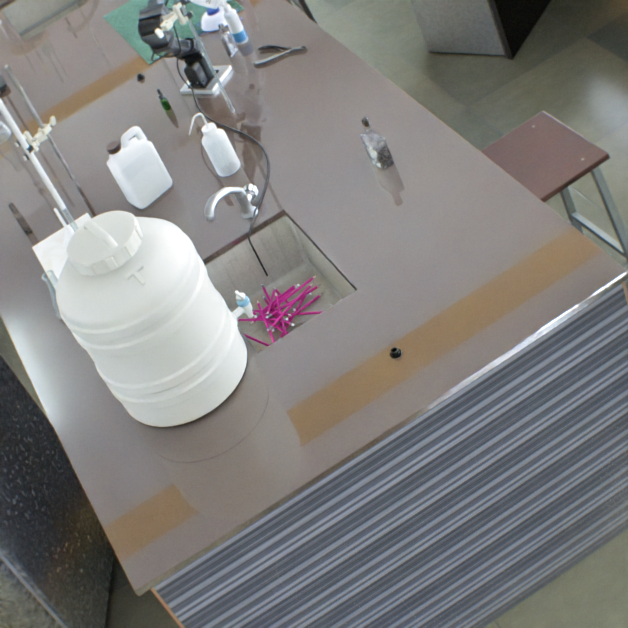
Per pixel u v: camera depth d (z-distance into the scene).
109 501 3.174
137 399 3.217
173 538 3.019
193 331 3.125
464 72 5.506
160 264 3.039
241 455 3.129
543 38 5.485
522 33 5.486
